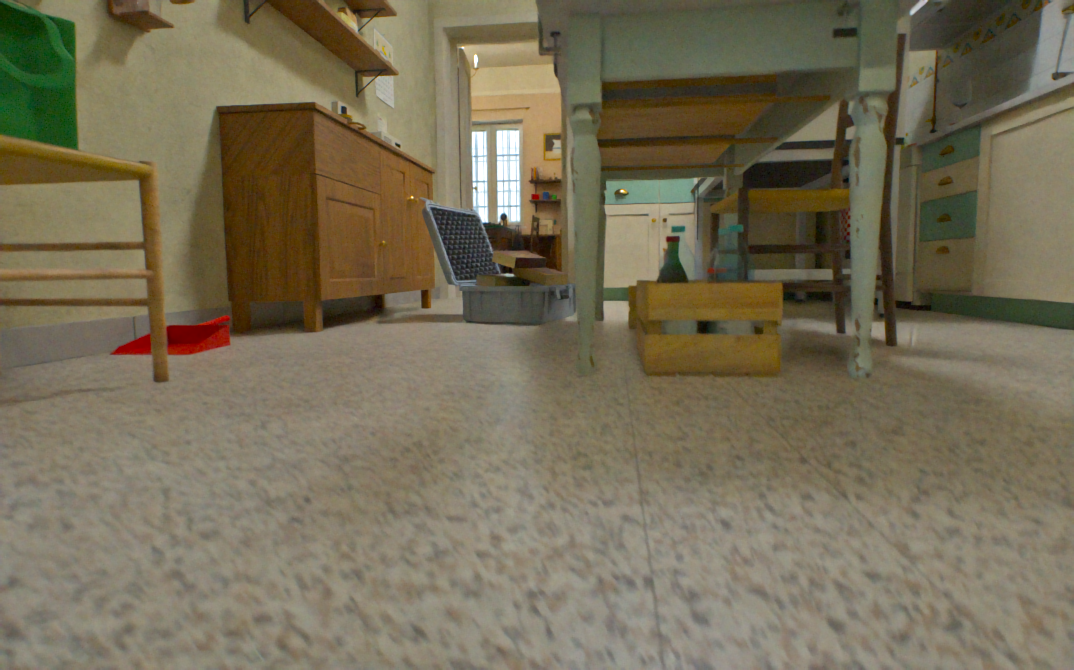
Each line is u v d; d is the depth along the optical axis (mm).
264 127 2116
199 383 1178
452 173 4843
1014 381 1125
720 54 1150
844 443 737
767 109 1881
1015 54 3004
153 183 1166
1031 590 399
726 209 1864
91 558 456
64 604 393
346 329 2262
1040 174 2095
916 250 2940
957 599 389
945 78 3634
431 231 2549
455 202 4871
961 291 2640
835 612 376
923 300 2955
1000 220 2311
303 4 2453
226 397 1043
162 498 577
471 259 2757
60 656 339
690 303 1193
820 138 2528
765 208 1844
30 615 380
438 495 578
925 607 381
